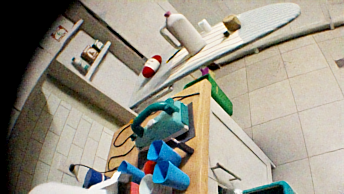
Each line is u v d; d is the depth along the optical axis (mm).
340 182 1287
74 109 806
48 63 427
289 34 1879
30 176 539
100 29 870
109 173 906
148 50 1163
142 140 727
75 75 720
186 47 877
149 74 1033
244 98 1954
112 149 978
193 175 627
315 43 1820
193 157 654
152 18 1085
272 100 1791
